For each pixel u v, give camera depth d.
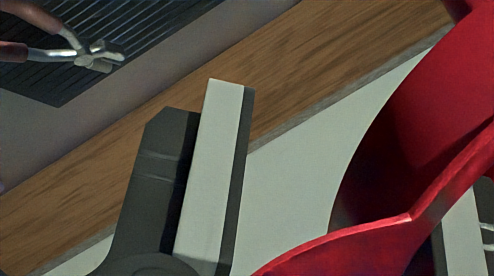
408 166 0.116
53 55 0.537
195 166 0.111
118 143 0.658
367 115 0.582
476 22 0.118
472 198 0.118
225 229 0.104
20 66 0.553
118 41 0.565
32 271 0.679
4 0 0.474
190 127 0.123
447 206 0.108
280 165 0.608
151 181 0.113
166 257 0.097
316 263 0.110
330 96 0.578
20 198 0.698
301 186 0.597
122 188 0.648
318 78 0.582
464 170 0.105
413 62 0.572
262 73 0.605
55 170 0.685
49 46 0.544
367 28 0.571
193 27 0.587
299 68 0.591
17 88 0.574
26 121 0.622
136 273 0.092
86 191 0.665
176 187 0.113
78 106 0.627
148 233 0.106
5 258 0.694
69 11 0.520
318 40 0.588
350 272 0.112
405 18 0.559
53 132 0.648
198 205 0.106
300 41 0.595
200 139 0.115
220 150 0.114
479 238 0.112
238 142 0.116
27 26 0.521
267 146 0.616
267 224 0.604
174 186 0.113
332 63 0.579
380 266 0.112
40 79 0.574
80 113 0.637
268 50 0.606
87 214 0.660
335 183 0.584
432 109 0.116
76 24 0.535
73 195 0.671
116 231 0.105
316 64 0.585
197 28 0.589
